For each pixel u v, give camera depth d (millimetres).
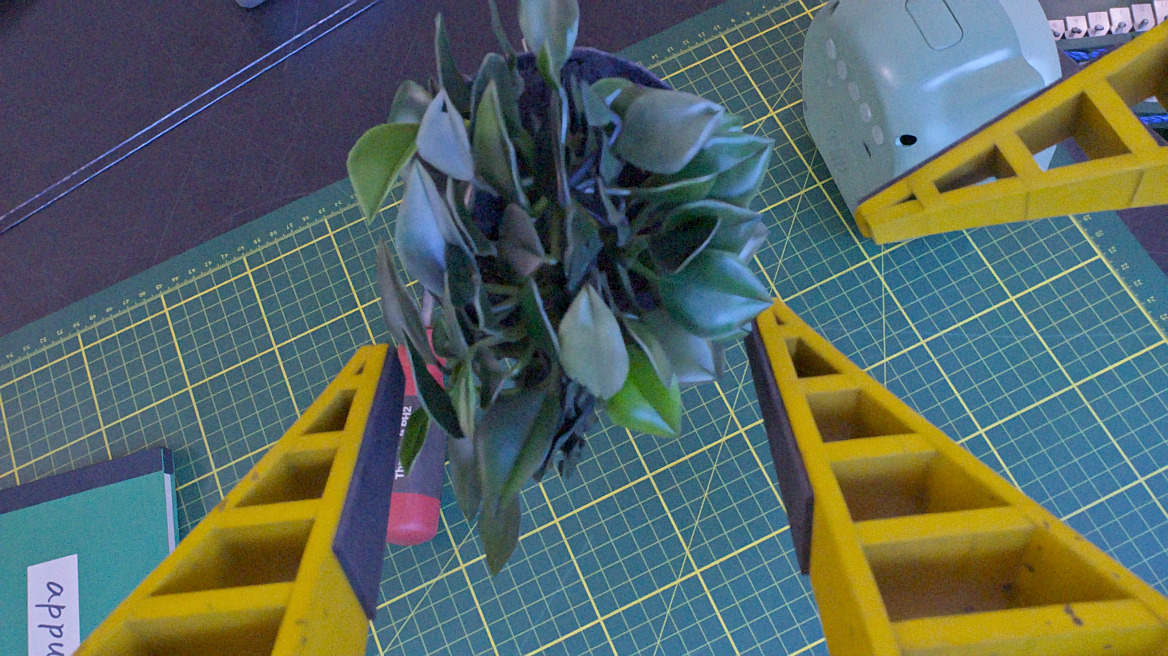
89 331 485
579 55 137
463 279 109
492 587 414
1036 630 76
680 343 115
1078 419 410
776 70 492
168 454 447
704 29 506
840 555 85
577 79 132
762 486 416
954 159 122
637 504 420
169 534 433
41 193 525
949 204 121
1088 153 126
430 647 408
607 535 416
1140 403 409
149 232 506
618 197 102
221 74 539
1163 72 120
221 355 471
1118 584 79
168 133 528
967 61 347
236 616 90
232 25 551
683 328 114
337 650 94
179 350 475
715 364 126
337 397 118
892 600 93
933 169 123
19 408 474
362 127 514
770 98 486
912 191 124
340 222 491
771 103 485
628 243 129
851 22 370
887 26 358
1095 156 124
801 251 454
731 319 112
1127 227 441
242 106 529
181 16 558
